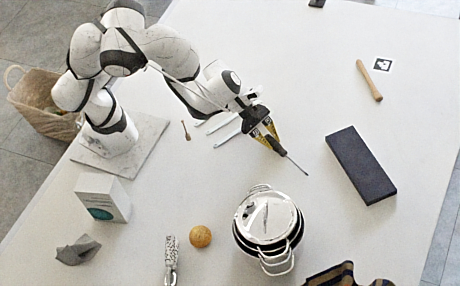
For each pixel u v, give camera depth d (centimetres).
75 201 200.0
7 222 298.7
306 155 195.7
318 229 179.1
